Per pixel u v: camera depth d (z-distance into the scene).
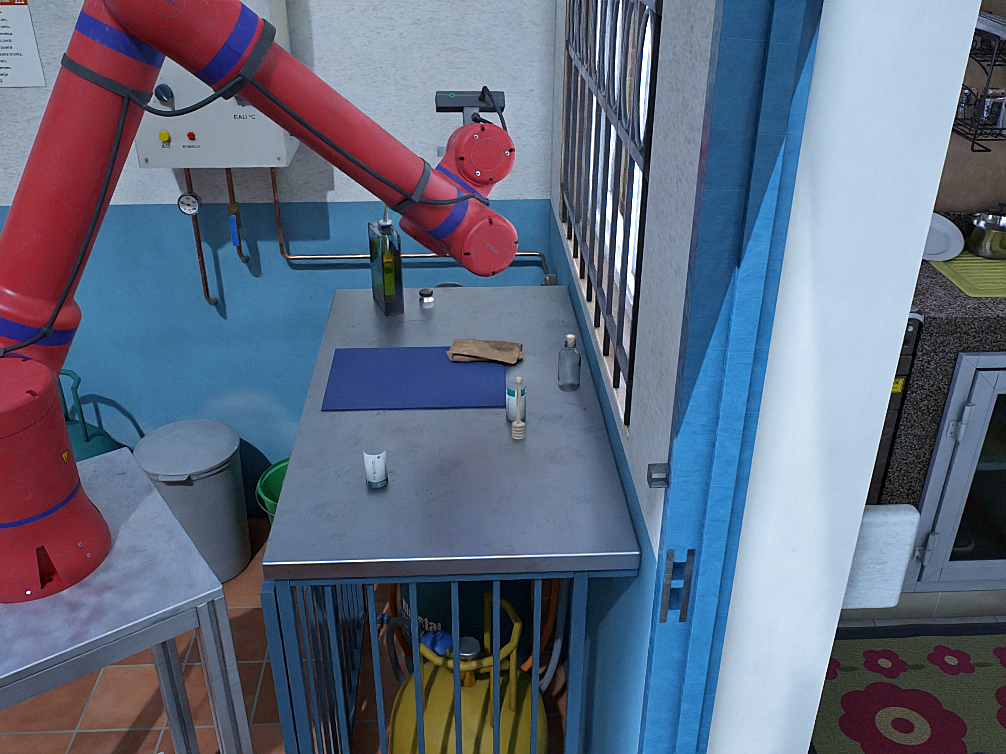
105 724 2.198
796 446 1.105
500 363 1.747
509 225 1.464
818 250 0.987
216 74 1.195
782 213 0.933
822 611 1.232
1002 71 2.346
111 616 1.247
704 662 1.208
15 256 1.307
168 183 2.383
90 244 1.357
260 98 1.242
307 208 2.432
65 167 1.277
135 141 2.132
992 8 2.273
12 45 2.208
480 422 1.568
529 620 2.162
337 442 1.513
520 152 2.387
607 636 1.607
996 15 2.281
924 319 2.102
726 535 1.110
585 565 1.279
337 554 1.269
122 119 1.268
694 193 0.954
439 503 1.370
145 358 2.616
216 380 2.659
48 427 1.229
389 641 1.858
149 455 2.453
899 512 1.231
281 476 2.695
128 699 2.264
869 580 1.275
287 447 2.777
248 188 2.399
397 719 1.716
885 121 0.924
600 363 1.622
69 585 1.295
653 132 1.146
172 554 1.359
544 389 1.666
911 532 1.238
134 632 1.247
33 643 1.204
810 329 1.031
